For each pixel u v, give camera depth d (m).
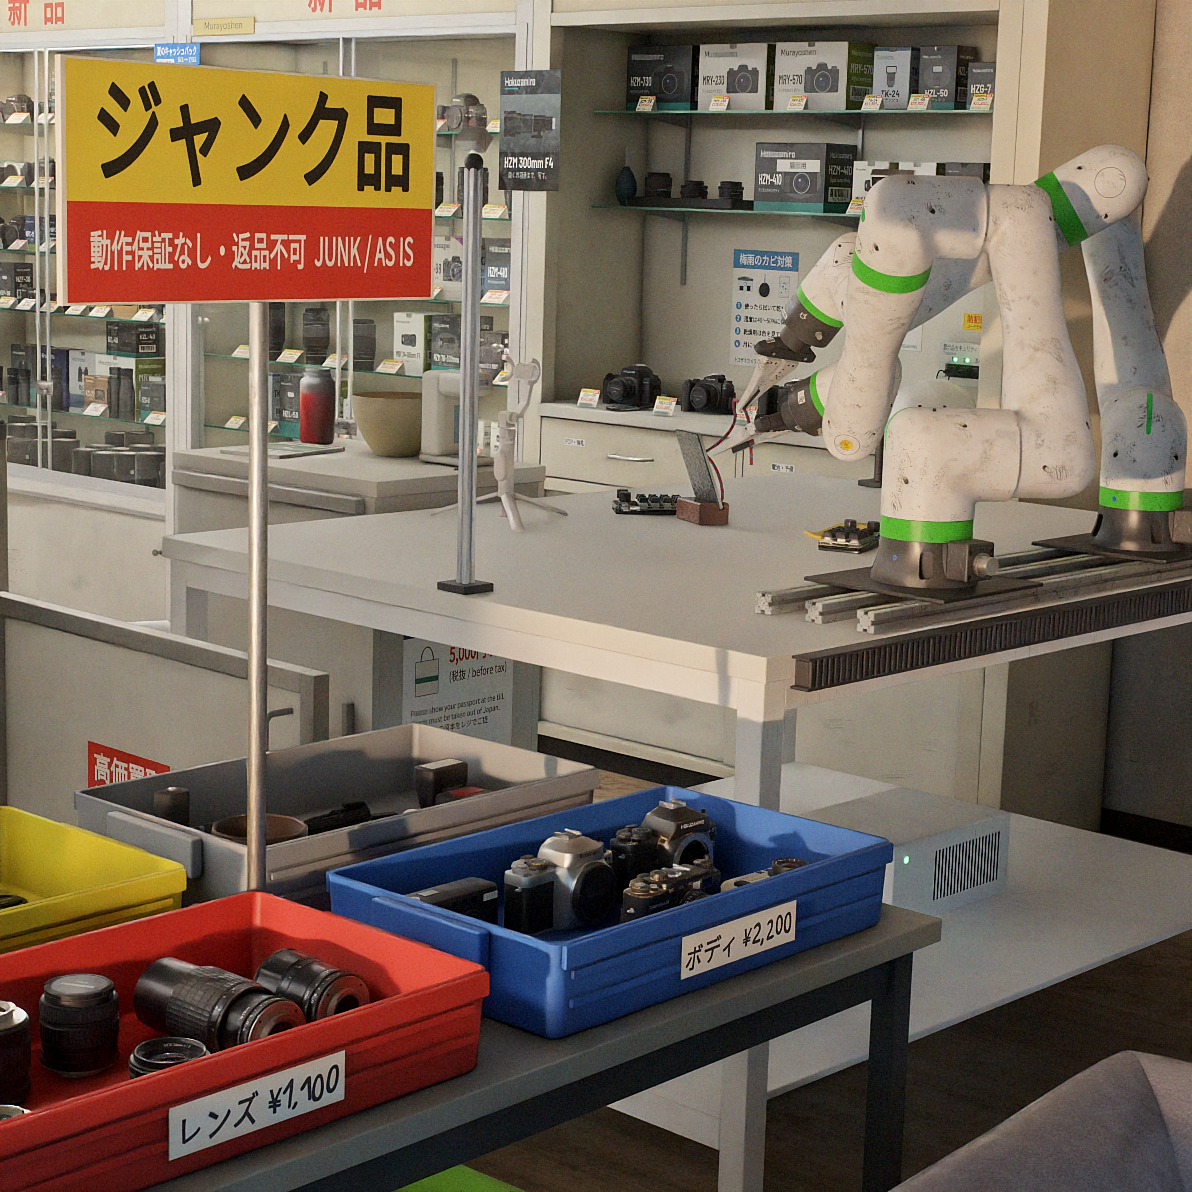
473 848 2.331
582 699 5.985
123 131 1.965
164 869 2.215
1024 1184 1.772
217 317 6.968
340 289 2.169
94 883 2.291
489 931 2.048
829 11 5.217
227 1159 1.752
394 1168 1.883
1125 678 5.414
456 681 4.470
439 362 6.382
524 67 5.848
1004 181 4.962
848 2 5.180
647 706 5.837
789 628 3.199
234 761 2.608
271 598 3.698
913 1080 3.904
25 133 7.869
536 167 5.856
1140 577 3.667
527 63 5.844
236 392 7.060
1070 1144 1.847
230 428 6.861
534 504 4.401
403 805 2.759
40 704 3.614
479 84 6.552
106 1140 1.658
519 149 5.888
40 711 3.616
